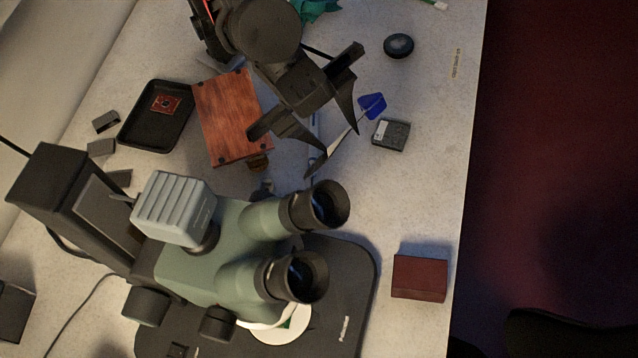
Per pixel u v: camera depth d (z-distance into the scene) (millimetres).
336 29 1008
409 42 948
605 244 1491
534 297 1441
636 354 531
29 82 868
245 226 483
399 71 939
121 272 613
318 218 415
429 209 798
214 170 880
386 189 824
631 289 1421
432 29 979
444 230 778
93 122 949
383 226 793
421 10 1007
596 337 607
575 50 1846
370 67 951
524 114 1739
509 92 1790
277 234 464
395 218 797
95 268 815
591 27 1889
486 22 1960
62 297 798
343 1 1044
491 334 1407
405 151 854
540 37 1894
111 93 995
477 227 1562
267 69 545
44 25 881
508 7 1985
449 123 871
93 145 931
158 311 560
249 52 467
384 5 1025
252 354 690
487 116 1753
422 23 990
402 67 942
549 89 1777
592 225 1523
